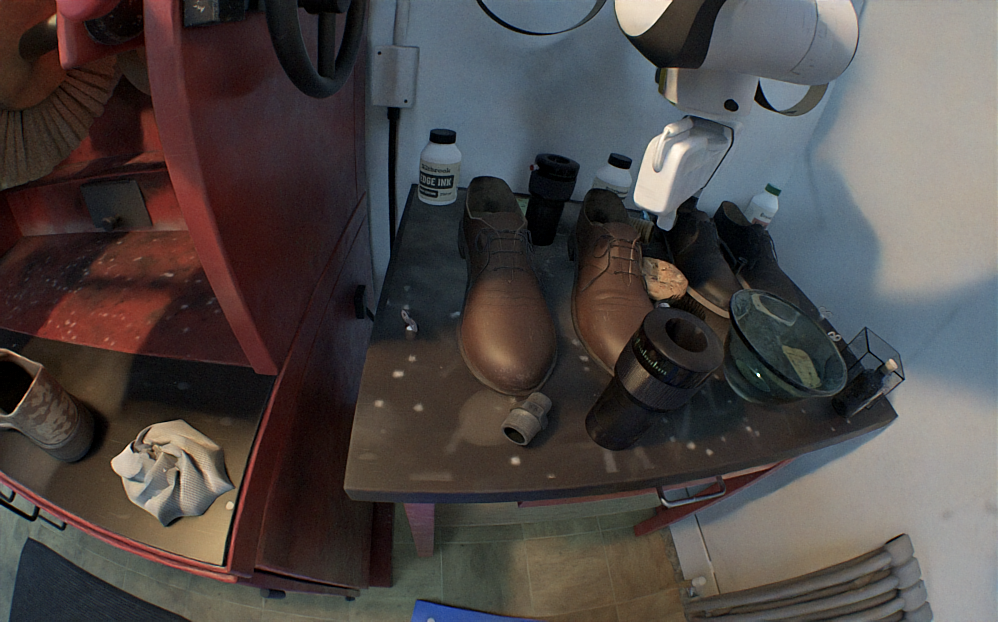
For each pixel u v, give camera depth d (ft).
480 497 0.833
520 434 0.922
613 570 2.824
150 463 0.573
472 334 1.091
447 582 2.587
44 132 0.348
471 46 1.556
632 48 1.590
